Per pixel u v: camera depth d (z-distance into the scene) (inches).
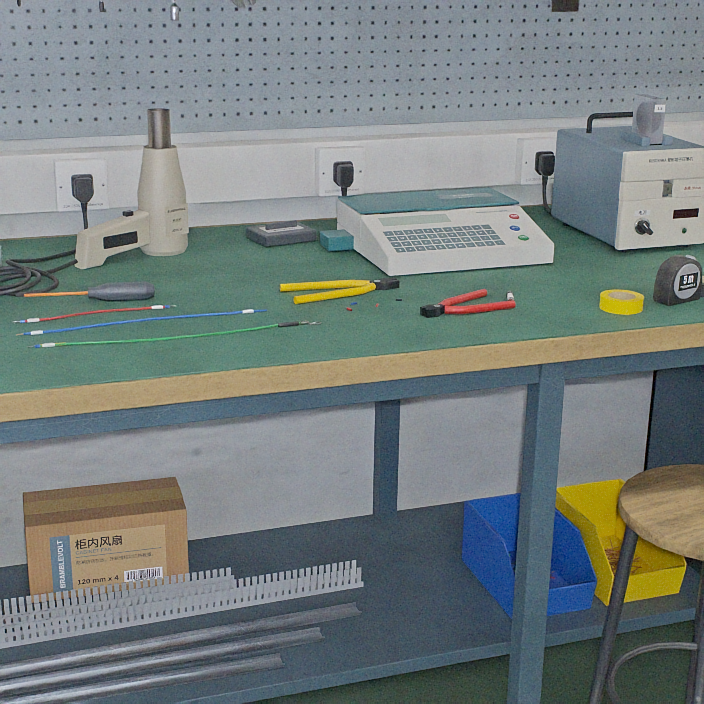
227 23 83.86
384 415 94.99
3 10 79.06
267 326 66.45
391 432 95.68
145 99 83.74
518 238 79.10
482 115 92.04
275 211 90.18
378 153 88.94
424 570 90.48
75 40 81.06
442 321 68.13
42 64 80.88
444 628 83.16
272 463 96.79
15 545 92.09
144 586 85.75
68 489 88.99
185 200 80.23
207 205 88.40
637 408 106.43
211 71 84.55
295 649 80.54
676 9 94.36
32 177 81.69
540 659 74.86
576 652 93.61
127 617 83.76
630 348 67.70
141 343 63.97
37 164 81.52
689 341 68.82
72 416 60.53
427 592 87.55
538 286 74.83
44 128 82.23
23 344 63.57
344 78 87.72
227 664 78.48
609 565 85.26
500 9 89.81
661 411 100.72
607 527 95.30
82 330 65.81
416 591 87.66
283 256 80.54
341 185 86.31
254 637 81.81
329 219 90.95
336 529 96.31
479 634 82.53
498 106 92.22
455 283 75.19
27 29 79.89
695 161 81.32
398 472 100.77
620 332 67.19
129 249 78.84
